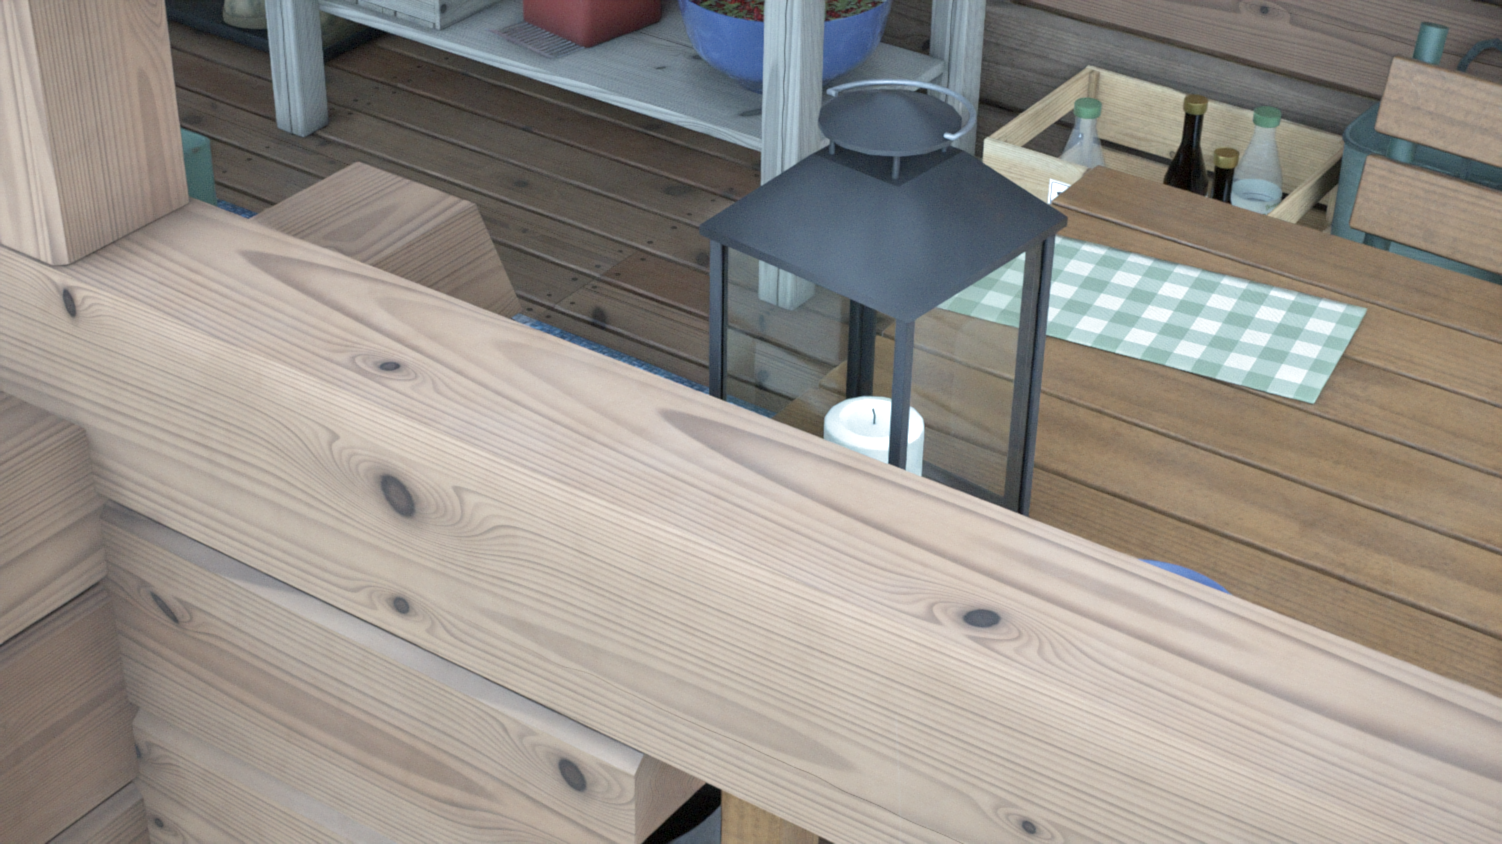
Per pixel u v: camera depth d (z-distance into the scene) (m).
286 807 1.523
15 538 1.444
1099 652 1.121
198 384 1.375
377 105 3.660
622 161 3.523
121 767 1.593
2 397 1.491
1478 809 1.034
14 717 1.493
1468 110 1.793
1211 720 1.081
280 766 1.506
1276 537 1.494
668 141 3.588
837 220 1.315
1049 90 3.420
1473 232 1.811
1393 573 1.465
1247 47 3.210
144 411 1.419
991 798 1.154
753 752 1.239
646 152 3.542
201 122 3.600
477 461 1.263
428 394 1.300
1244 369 1.656
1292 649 1.125
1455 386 1.649
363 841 1.493
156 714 1.564
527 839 1.388
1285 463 1.564
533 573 1.277
